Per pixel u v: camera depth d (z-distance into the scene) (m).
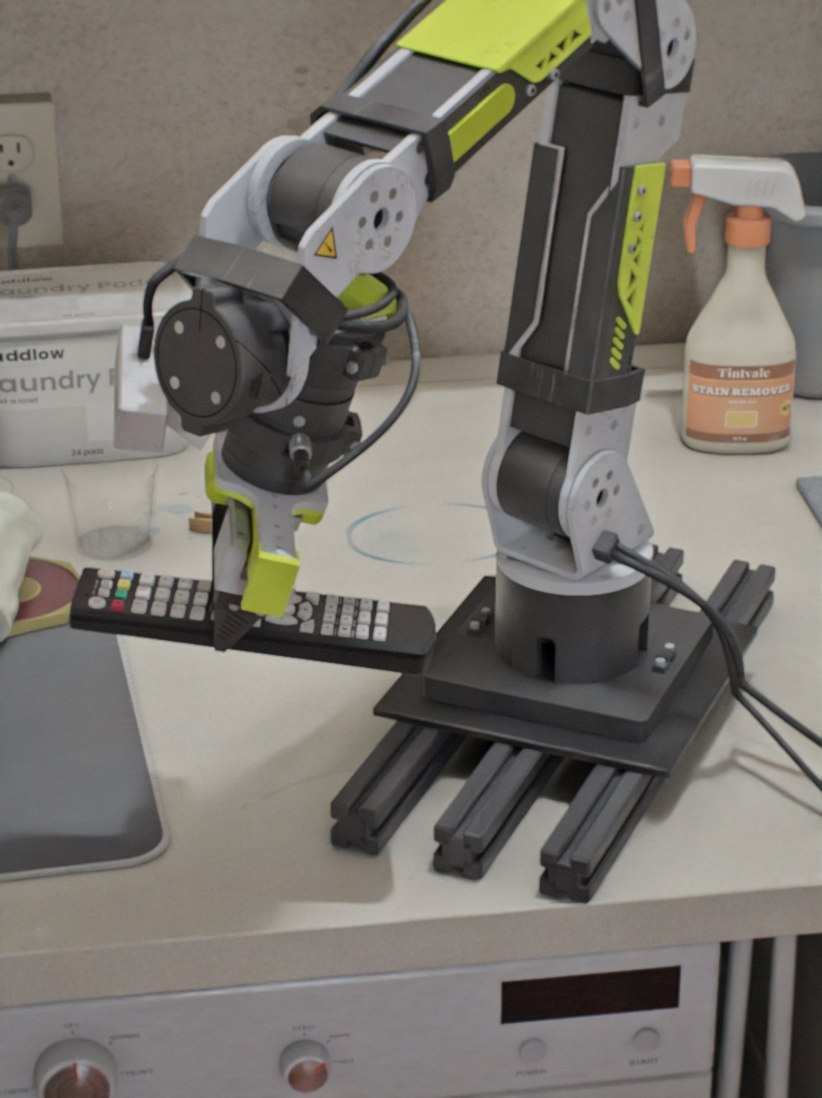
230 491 1.381
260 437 1.364
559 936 1.497
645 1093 1.648
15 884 1.506
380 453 2.012
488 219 2.167
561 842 1.490
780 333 1.972
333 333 1.307
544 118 1.508
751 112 2.159
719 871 1.518
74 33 2.047
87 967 1.459
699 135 2.161
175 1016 1.564
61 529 1.899
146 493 1.951
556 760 1.607
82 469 1.987
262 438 1.363
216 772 1.612
